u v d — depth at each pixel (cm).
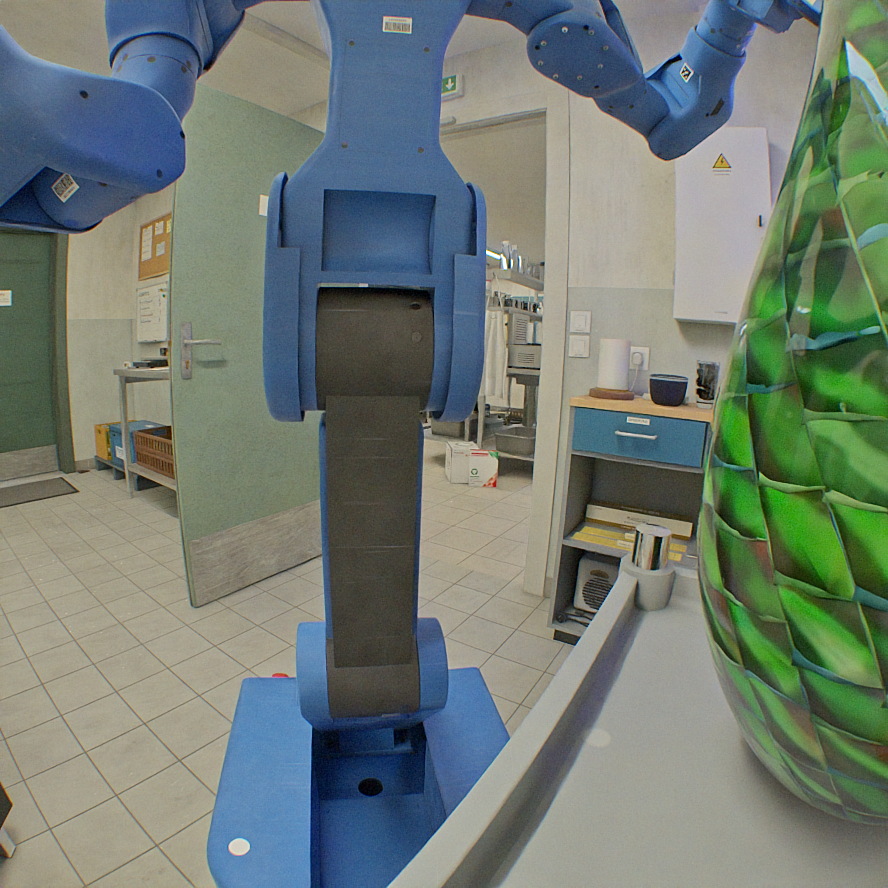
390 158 43.3
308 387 48.3
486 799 13.7
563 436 196.1
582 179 174.1
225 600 194.3
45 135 21.5
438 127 43.5
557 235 182.8
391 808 79.6
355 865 66.4
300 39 176.3
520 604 203.7
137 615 174.0
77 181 28.8
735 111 136.6
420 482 54.1
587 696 21.4
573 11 42.1
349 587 55.1
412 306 49.2
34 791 83.2
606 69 49.0
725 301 143.7
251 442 200.5
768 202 129.3
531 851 13.5
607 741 18.7
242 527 201.3
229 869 49.8
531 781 16.1
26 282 320.3
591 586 174.4
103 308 371.3
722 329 155.8
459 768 72.8
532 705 139.9
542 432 199.7
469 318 47.6
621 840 13.5
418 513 54.9
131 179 29.0
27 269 318.6
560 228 181.6
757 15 35.5
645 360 172.6
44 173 28.6
